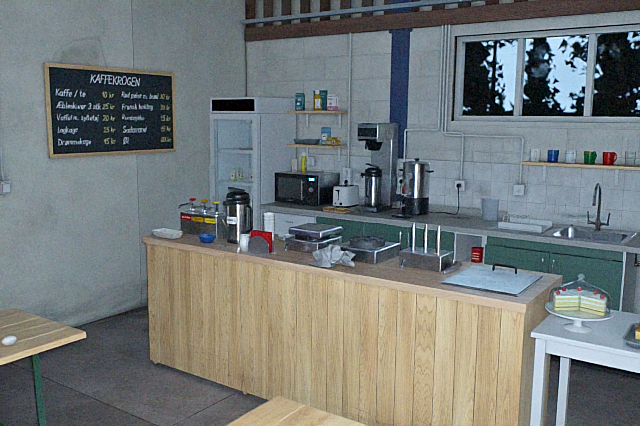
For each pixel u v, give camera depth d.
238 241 4.015
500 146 5.081
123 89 5.278
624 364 2.618
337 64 5.880
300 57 6.113
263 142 5.837
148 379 4.117
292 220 5.656
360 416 3.387
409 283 3.100
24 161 4.637
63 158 4.896
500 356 2.888
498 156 5.099
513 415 2.886
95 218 5.187
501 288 2.990
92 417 3.594
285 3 6.145
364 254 3.518
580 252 4.261
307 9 6.005
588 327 2.836
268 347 3.715
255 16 6.436
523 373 2.909
